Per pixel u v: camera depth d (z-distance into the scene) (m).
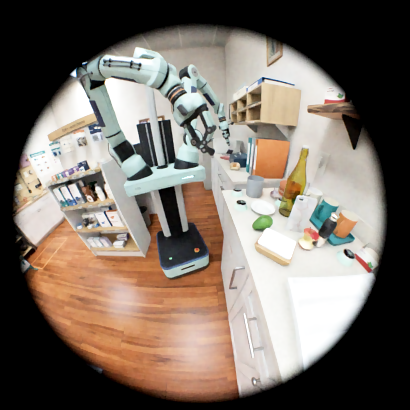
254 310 0.354
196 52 1.605
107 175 0.873
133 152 0.660
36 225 1.557
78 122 0.773
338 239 0.379
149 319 0.893
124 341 0.724
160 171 0.788
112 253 1.442
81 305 0.915
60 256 1.423
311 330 0.185
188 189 2.942
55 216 2.012
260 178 0.684
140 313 0.931
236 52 1.195
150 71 0.242
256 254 0.393
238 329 0.543
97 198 1.062
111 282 1.169
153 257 1.455
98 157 1.008
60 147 0.882
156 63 0.228
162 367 0.598
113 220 1.144
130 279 1.212
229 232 0.748
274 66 0.670
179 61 1.701
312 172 0.633
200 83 0.604
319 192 0.531
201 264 1.193
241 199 0.685
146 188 0.705
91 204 0.974
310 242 0.363
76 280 1.141
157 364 0.613
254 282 0.320
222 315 0.909
